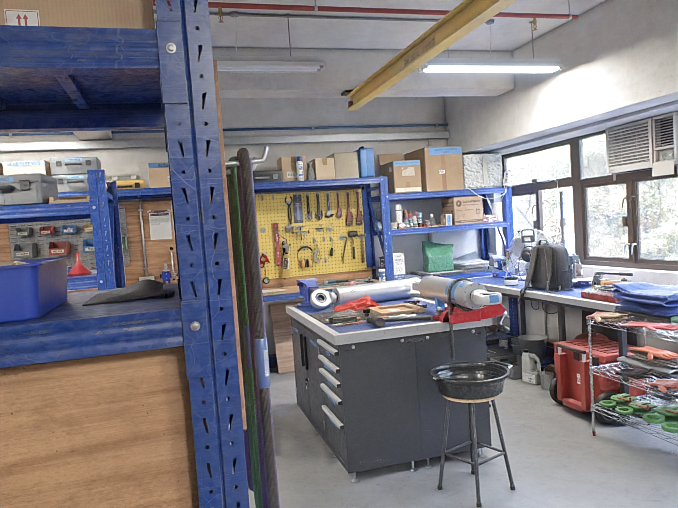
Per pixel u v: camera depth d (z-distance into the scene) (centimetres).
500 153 659.4
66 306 108.3
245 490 97.1
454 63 440.6
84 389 94.4
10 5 92.4
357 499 323.8
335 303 447.8
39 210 288.2
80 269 311.1
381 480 345.3
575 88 469.9
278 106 634.0
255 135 628.4
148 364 96.9
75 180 532.5
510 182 642.3
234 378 95.9
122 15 97.7
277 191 631.4
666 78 385.5
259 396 105.3
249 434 126.7
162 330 92.4
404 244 681.2
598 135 529.0
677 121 440.0
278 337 628.6
